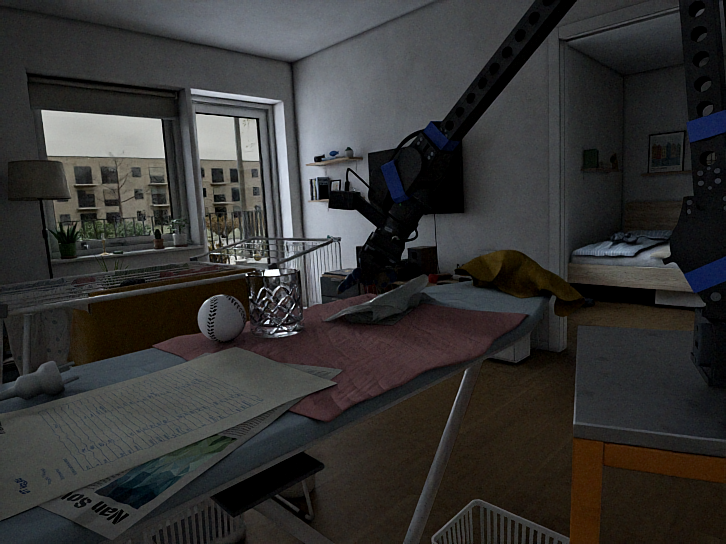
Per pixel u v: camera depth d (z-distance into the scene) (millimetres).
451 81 3499
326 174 4661
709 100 488
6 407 473
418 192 3782
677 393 472
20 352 1150
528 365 2975
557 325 3166
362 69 4121
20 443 389
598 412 443
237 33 3913
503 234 3375
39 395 504
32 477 335
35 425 425
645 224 5968
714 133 486
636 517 1504
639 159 5947
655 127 5764
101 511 295
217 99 4476
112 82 3739
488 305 829
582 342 659
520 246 3294
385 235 840
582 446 427
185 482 325
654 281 4205
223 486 363
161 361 606
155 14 3427
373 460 1960
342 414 438
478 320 724
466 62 3387
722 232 476
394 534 1503
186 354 627
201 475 341
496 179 3353
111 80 3683
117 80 3695
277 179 5024
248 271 1380
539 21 611
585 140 5129
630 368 549
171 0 3220
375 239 828
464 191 3557
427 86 3659
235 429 402
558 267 3106
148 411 445
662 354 589
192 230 4323
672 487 1644
